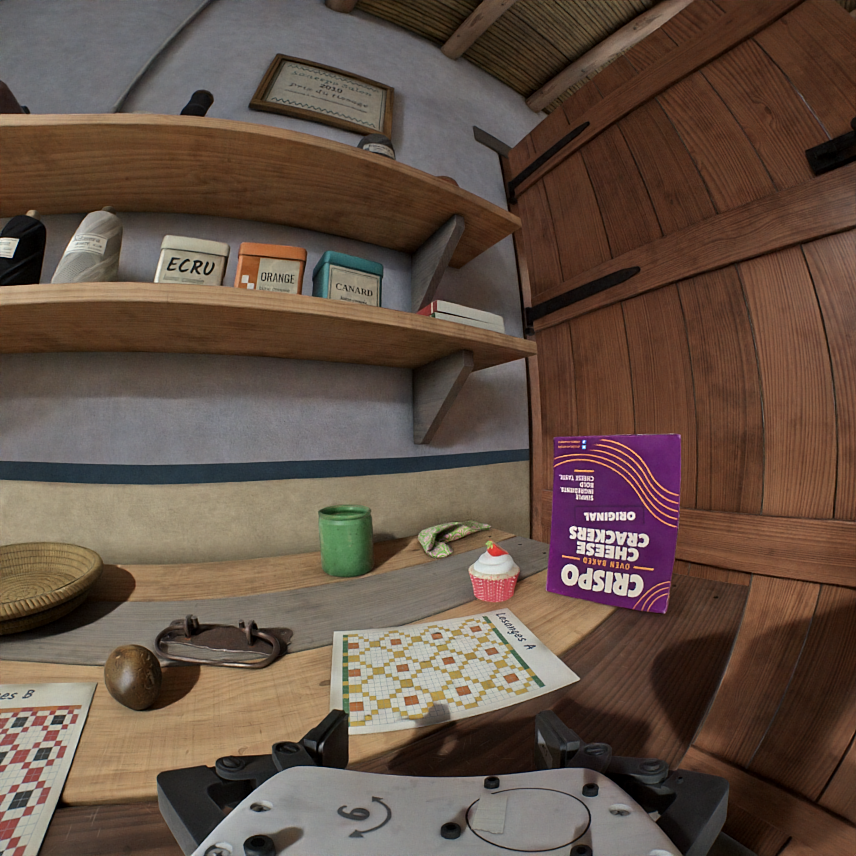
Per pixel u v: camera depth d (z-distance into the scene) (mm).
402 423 699
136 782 65
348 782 51
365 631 304
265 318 364
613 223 631
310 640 279
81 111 254
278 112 535
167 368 450
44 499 298
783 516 322
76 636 163
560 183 760
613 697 172
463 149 876
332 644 282
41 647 122
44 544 257
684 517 499
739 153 307
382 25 724
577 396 778
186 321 334
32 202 223
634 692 170
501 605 357
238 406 520
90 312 241
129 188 326
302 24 542
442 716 180
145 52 299
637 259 577
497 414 855
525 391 924
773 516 338
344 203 522
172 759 93
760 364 375
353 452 635
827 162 161
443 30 806
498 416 857
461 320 512
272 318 367
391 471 678
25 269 198
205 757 106
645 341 597
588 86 573
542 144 793
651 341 584
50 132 142
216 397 499
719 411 454
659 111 425
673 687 159
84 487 351
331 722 95
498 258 905
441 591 406
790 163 225
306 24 550
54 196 244
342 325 415
